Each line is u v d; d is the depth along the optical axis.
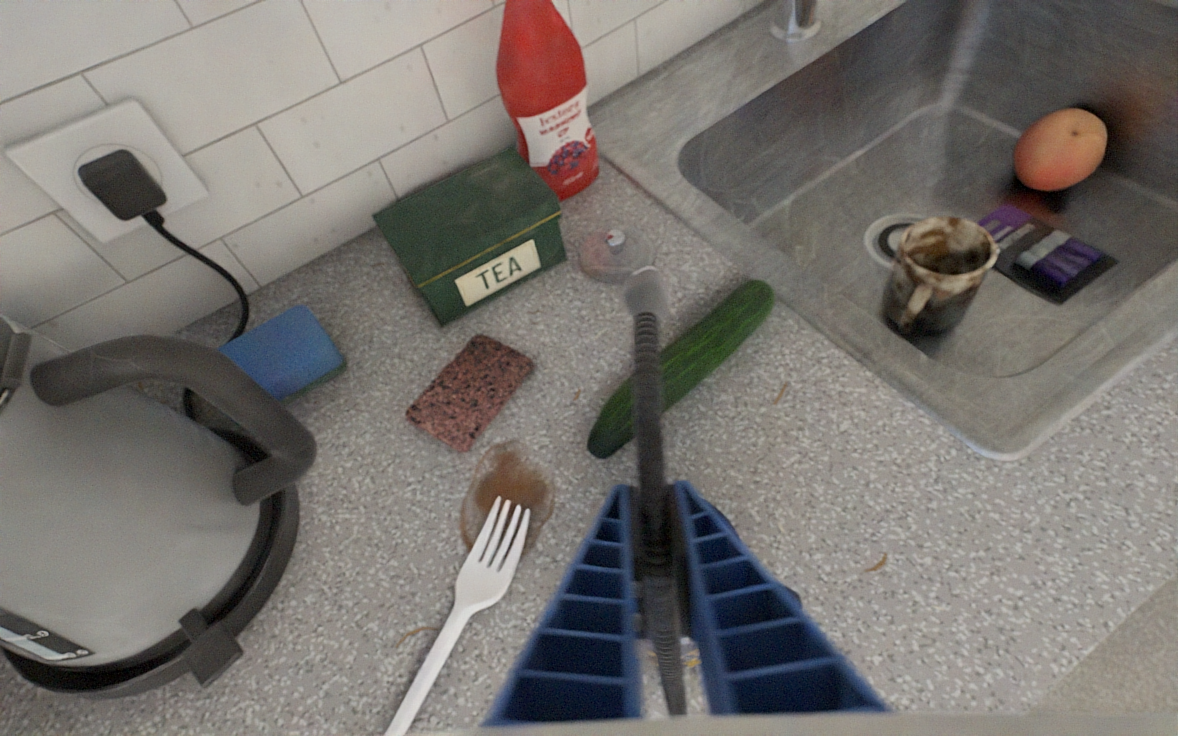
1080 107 0.824
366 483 0.534
